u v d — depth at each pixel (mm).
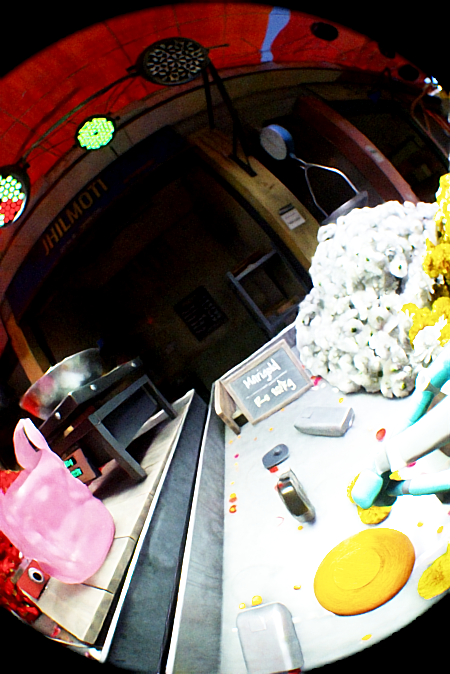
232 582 166
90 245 1364
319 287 534
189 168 1235
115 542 211
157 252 3035
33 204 842
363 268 331
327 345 455
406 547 69
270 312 1764
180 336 3182
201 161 1216
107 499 388
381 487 88
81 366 505
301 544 181
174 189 2150
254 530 251
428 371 81
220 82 526
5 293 1259
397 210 312
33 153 566
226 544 248
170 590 162
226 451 529
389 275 292
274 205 1114
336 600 60
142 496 325
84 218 1150
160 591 151
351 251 352
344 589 65
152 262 3059
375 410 302
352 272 343
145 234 2696
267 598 118
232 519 299
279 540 208
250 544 227
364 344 336
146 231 2643
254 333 3116
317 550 158
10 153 406
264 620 73
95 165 981
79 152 784
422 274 215
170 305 3131
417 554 57
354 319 362
